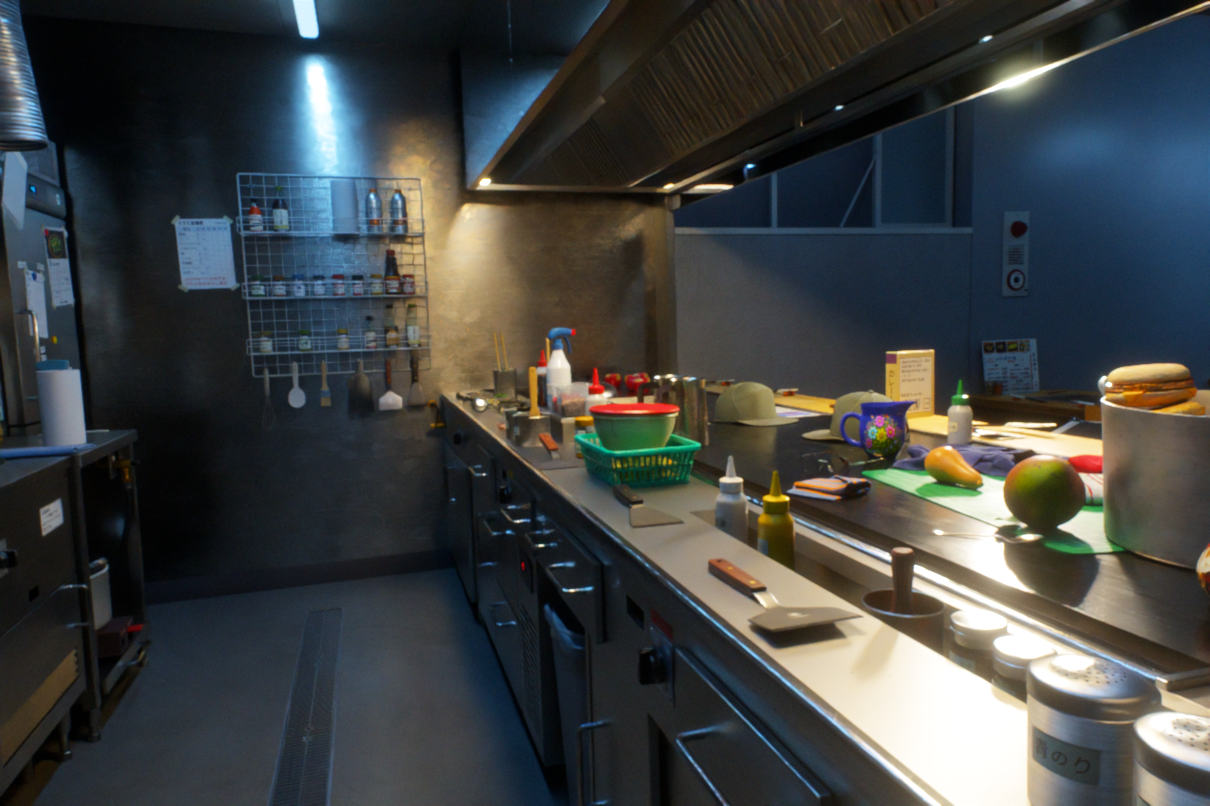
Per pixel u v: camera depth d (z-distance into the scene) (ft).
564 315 13.191
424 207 12.406
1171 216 16.003
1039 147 14.962
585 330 13.316
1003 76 6.323
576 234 13.135
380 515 12.605
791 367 13.865
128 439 9.112
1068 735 1.647
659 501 4.713
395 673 9.145
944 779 1.853
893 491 4.852
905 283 14.384
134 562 9.459
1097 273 15.604
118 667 8.342
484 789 6.826
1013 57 6.222
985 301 14.914
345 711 8.292
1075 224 15.352
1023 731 2.054
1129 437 3.455
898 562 2.889
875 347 14.318
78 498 7.649
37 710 6.648
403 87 12.173
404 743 7.617
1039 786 1.715
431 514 12.835
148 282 11.412
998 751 1.965
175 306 11.534
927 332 14.607
